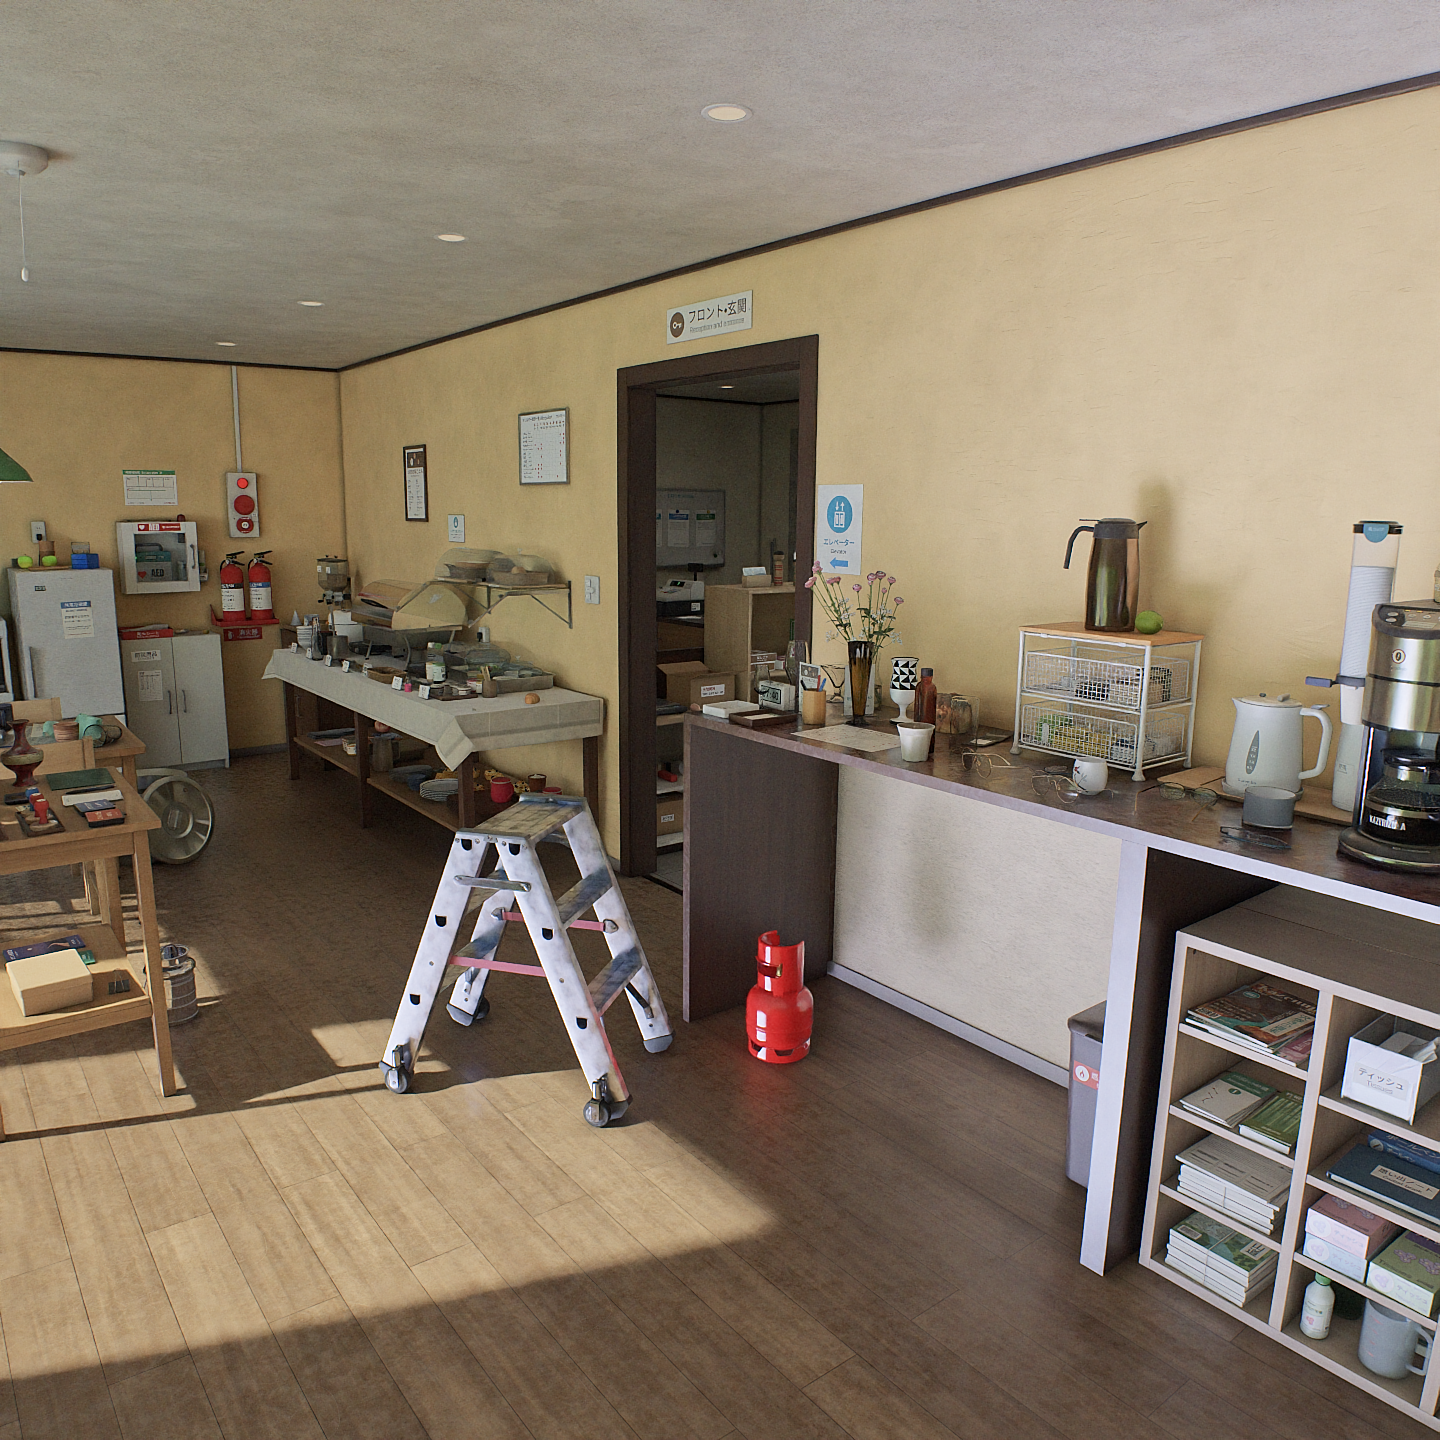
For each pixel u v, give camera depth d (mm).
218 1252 2339
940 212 3107
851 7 1900
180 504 6624
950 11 1906
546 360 4953
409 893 4609
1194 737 2677
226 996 3599
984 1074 3166
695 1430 1900
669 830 5234
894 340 3303
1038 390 2920
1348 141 2229
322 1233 2416
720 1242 2417
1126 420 2725
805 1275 2311
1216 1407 1941
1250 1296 2175
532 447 5126
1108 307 2726
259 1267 2296
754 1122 2907
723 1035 3396
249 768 6763
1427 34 1899
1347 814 2225
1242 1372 2024
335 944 4055
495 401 5387
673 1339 2121
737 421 9130
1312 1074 1999
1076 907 3009
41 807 2681
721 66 2175
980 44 2043
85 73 2157
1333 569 2368
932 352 3192
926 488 3271
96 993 2921
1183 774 2554
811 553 3685
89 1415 1880
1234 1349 2084
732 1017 3518
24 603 5705
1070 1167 2645
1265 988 2326
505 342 5243
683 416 8792
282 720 7221
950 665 3275
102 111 2377
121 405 6333
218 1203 2510
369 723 6847
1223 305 2492
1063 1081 3094
